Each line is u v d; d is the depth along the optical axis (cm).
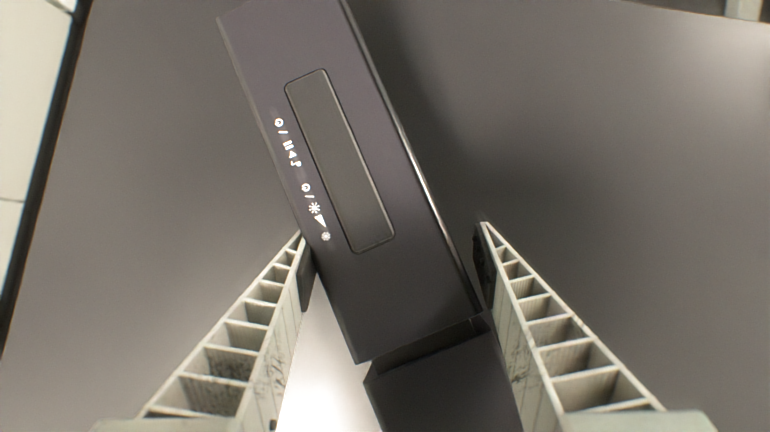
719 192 21.8
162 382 23.2
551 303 13.1
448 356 15.5
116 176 24.2
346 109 16.4
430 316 15.6
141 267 23.7
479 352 15.4
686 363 21.3
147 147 24.2
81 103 24.7
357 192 16.1
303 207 16.3
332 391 22.5
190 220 23.7
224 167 23.8
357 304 15.8
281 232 23.3
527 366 11.4
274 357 11.9
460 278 15.6
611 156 22.3
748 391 21.0
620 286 21.8
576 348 11.3
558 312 12.8
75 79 24.8
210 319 23.3
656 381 21.4
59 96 107.5
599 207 22.2
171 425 8.8
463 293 15.6
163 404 10.1
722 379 21.2
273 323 12.1
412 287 15.7
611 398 10.9
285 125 16.5
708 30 22.4
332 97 16.4
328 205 16.2
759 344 21.2
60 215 24.3
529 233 22.3
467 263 22.5
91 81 24.7
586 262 22.0
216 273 23.4
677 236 21.8
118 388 23.4
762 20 97.2
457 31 23.4
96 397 23.4
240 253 23.4
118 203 24.1
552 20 23.0
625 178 22.2
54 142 107.8
